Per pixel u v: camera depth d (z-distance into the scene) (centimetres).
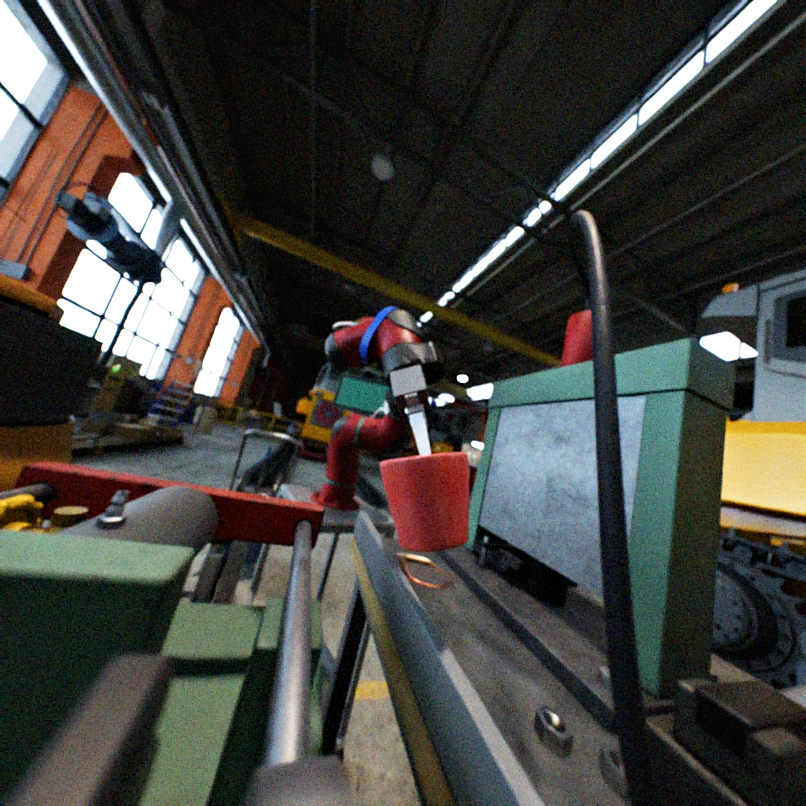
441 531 25.8
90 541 15.5
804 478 152.6
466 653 35.9
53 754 6.4
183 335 963.5
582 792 22.7
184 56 628.0
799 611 155.0
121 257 442.1
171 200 548.9
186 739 28.9
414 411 38.7
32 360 50.8
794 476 155.9
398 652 33.1
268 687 19.1
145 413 773.5
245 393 1996.2
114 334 461.3
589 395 51.4
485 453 76.4
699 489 38.2
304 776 9.4
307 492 114.8
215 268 789.1
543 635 40.3
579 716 30.3
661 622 34.1
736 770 16.5
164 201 699.3
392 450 99.9
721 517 209.1
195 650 39.3
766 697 19.6
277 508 38.3
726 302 239.0
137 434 431.5
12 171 401.9
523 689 32.2
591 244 28.6
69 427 69.1
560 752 25.2
